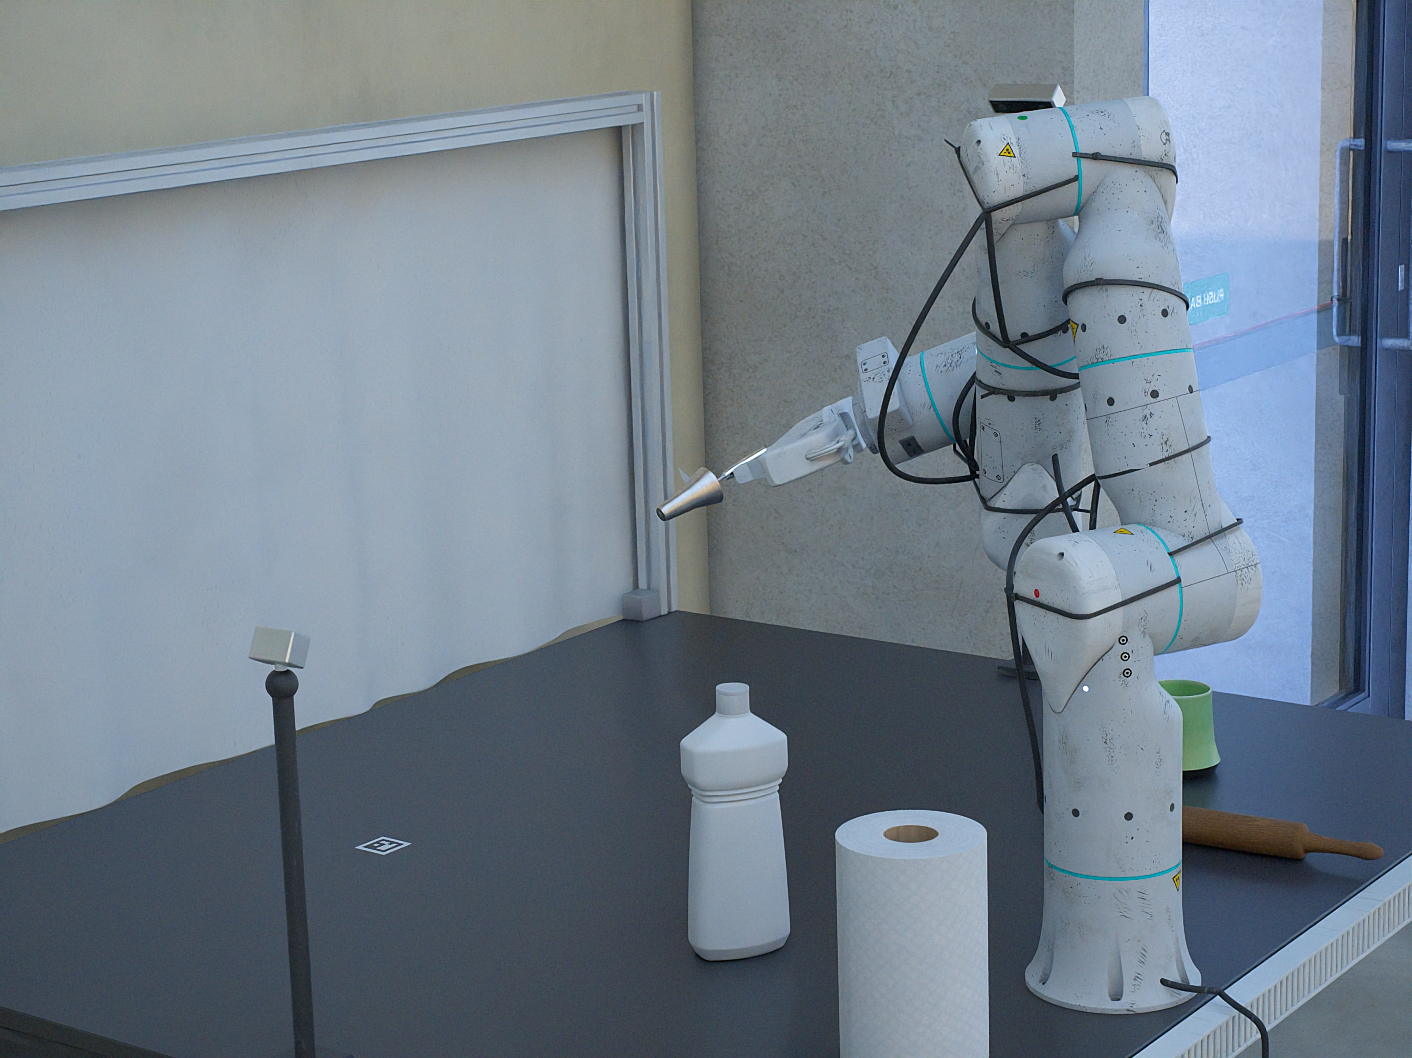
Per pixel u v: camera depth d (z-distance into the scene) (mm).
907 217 4143
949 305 4130
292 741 2421
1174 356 2552
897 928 2307
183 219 3262
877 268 4191
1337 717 3433
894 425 2854
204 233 3292
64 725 3191
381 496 3587
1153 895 2565
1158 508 2554
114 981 2715
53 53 3324
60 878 3005
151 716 3323
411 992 2664
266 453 3419
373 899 2913
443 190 3622
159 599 3309
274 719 2418
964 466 4169
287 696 2409
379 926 2836
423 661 3665
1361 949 2801
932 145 4095
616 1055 2506
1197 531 2549
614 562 3996
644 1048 2520
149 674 3312
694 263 4372
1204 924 2775
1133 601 2496
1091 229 2581
